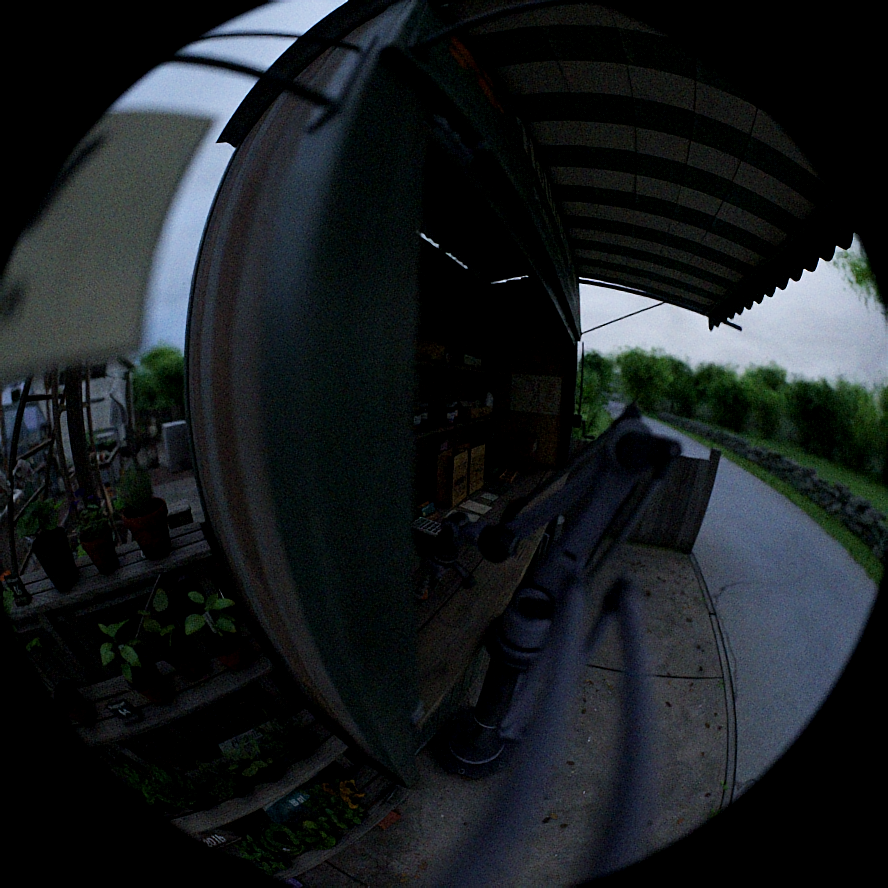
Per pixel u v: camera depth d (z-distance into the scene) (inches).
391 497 8.02
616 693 30.10
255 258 6.75
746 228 10.53
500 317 71.92
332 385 5.60
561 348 64.54
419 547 34.82
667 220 20.90
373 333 6.34
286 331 5.12
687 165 9.16
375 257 5.83
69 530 22.30
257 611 16.69
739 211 9.16
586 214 29.79
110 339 1.99
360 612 7.15
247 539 11.28
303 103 4.90
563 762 18.77
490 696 18.78
